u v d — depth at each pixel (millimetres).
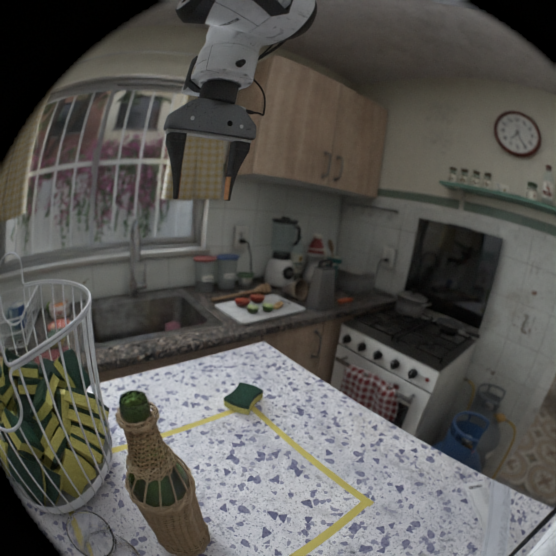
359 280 1613
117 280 1144
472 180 1214
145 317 1194
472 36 624
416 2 506
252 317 1124
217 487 451
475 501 448
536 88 777
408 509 446
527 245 1136
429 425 1267
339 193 1834
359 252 1938
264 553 340
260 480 487
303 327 1272
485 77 982
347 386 1288
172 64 865
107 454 383
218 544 338
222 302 1267
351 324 1362
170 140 276
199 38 857
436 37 772
